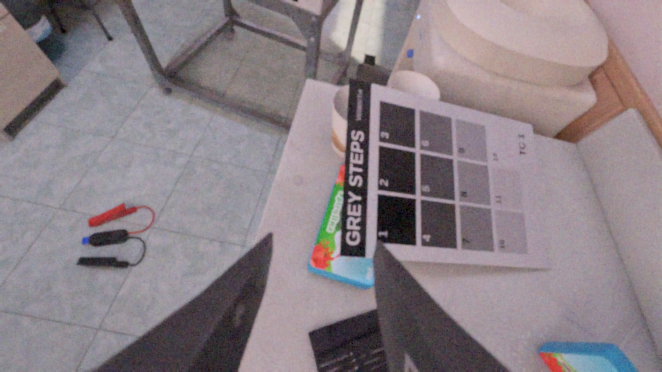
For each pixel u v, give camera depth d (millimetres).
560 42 406
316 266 293
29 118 1328
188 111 1500
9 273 1009
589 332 324
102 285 1037
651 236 353
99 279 1045
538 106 471
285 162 373
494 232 340
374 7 2353
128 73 1564
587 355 252
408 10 2419
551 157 462
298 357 266
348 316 291
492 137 372
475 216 336
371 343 270
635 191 382
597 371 248
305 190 357
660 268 338
